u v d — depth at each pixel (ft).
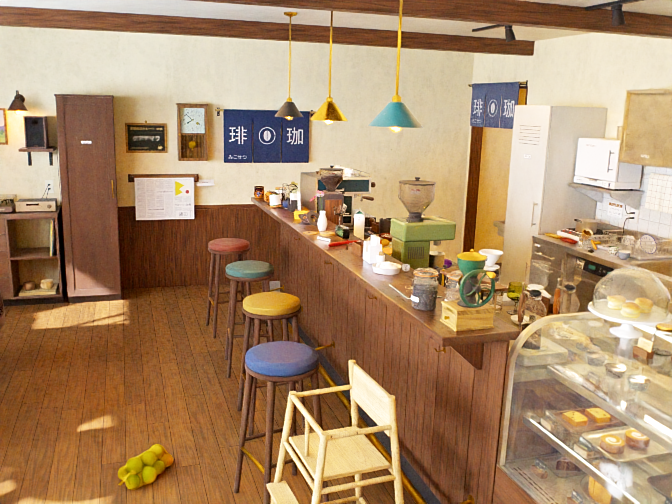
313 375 9.258
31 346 15.703
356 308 12.479
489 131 23.557
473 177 23.472
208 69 20.071
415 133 22.679
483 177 23.897
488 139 23.616
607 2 12.300
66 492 9.879
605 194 16.744
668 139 13.536
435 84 22.507
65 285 19.952
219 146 20.695
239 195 21.242
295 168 21.625
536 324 7.496
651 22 13.474
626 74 15.876
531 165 16.865
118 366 14.688
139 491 9.977
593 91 17.032
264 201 17.086
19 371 14.234
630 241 14.344
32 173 19.168
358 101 21.787
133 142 19.819
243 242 16.678
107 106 18.069
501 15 12.389
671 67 14.546
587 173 16.093
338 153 21.972
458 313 7.423
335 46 21.137
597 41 16.794
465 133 23.276
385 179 22.711
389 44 17.983
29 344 15.827
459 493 8.782
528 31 17.152
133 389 13.536
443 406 9.147
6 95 18.499
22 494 9.783
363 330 12.151
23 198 19.242
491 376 7.884
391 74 21.935
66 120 17.845
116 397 13.142
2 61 18.277
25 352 15.317
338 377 13.781
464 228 23.860
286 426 8.391
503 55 20.977
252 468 10.722
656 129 13.919
